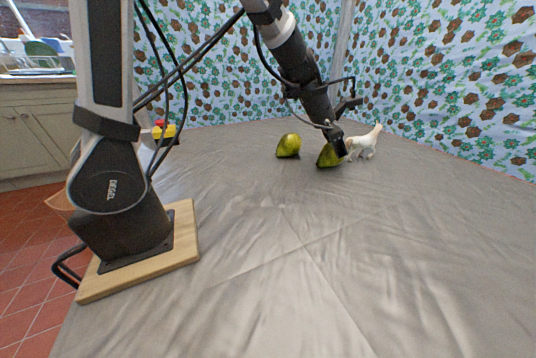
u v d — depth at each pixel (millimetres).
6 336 753
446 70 512
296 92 351
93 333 187
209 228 305
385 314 204
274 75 322
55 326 784
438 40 513
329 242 283
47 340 744
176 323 195
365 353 177
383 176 446
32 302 858
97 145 157
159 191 388
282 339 185
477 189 405
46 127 1415
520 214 340
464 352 178
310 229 305
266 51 696
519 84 406
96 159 160
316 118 388
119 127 161
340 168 477
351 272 244
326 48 794
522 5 380
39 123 1385
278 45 274
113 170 173
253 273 241
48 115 1385
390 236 294
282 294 220
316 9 694
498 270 248
